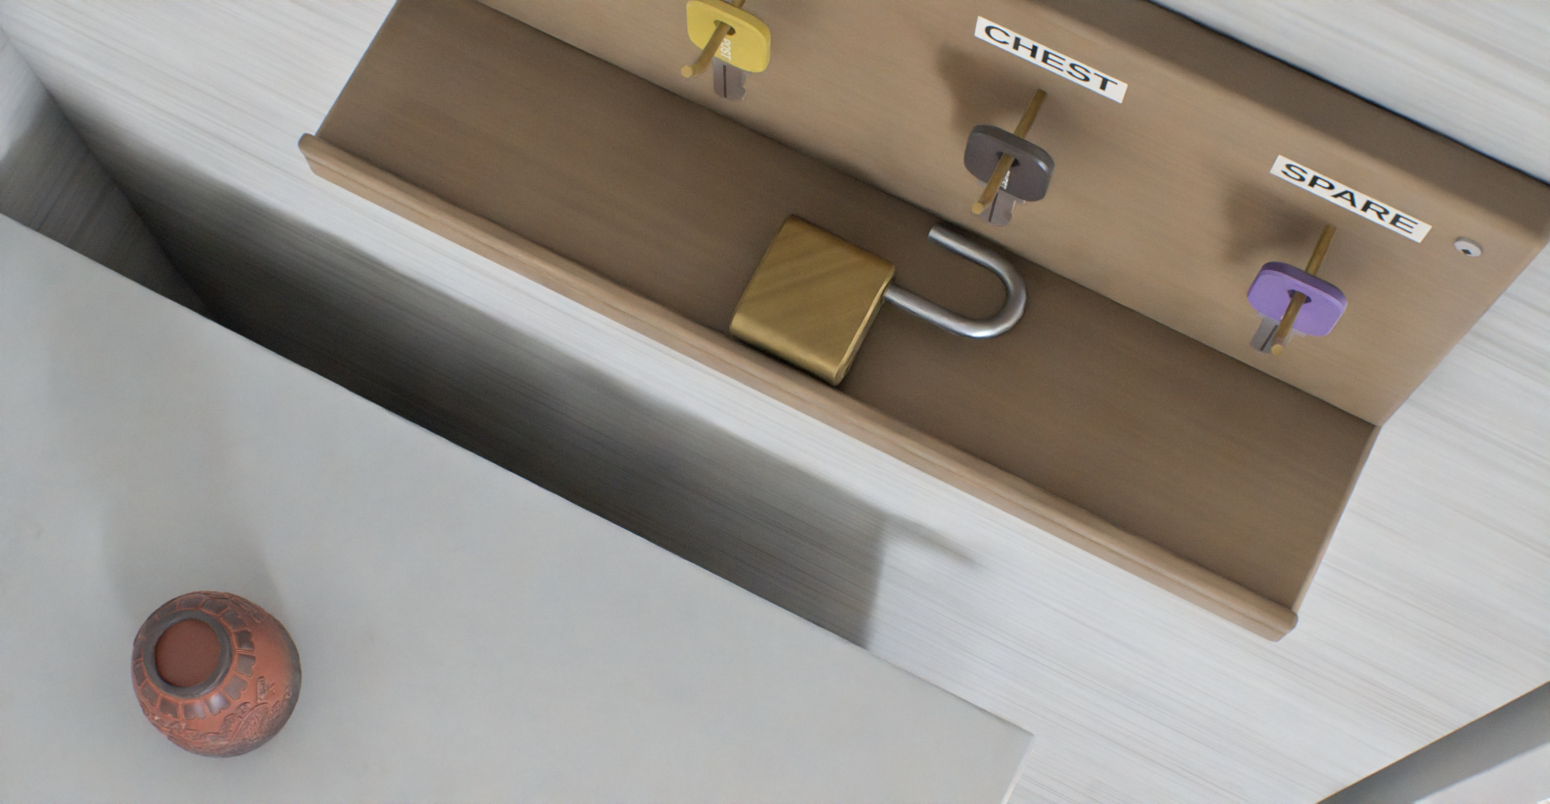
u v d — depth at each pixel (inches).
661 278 27.09
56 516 42.78
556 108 27.69
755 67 23.55
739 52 23.41
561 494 58.41
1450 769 42.95
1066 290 27.01
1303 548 26.15
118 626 42.20
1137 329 26.88
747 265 27.13
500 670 41.94
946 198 26.51
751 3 24.21
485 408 53.24
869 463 41.27
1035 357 26.79
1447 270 22.00
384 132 27.62
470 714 41.72
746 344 26.86
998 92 23.28
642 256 27.16
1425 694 37.59
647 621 42.17
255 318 56.91
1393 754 42.08
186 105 41.60
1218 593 25.72
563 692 41.82
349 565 42.49
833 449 41.59
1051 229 25.84
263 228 47.56
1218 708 45.36
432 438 43.15
